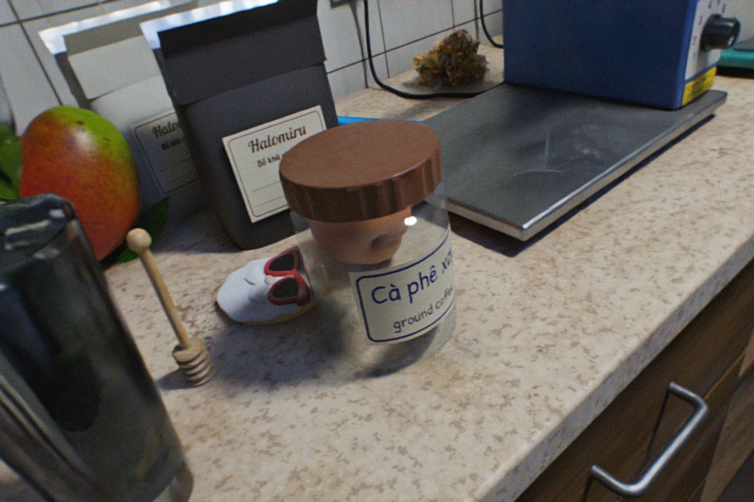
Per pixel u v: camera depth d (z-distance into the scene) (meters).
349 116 0.723
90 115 0.427
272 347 0.362
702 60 0.501
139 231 0.288
